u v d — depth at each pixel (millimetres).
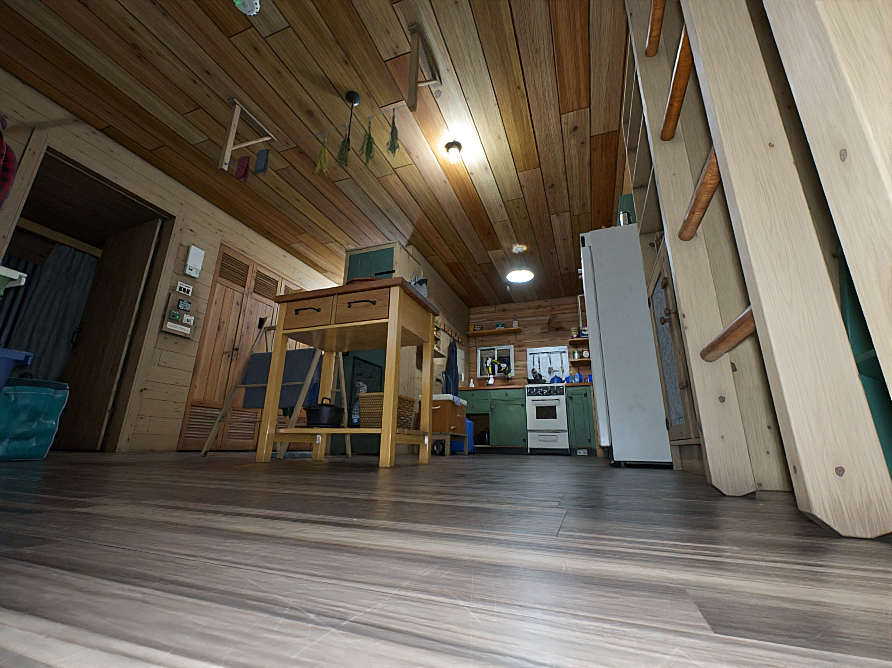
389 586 221
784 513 514
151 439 3029
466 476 1072
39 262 4210
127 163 3040
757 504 598
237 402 3813
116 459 1714
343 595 207
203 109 2680
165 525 372
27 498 529
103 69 2400
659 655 152
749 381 888
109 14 2091
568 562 274
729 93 536
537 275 5153
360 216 3893
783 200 474
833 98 290
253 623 173
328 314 1773
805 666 146
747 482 696
